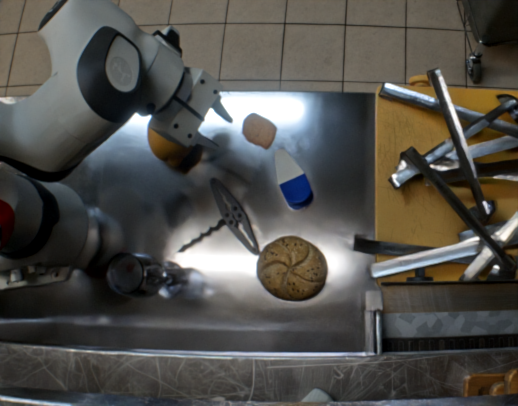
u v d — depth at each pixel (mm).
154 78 613
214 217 886
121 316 827
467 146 973
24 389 275
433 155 906
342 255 921
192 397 559
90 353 540
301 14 1853
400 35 1914
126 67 535
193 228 876
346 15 1888
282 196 915
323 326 897
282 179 896
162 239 862
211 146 745
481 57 1840
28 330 783
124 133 872
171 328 843
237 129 916
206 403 301
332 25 1870
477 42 1829
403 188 939
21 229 643
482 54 1841
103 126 519
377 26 1904
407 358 616
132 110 542
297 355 600
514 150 990
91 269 826
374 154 958
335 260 918
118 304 829
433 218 942
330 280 911
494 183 973
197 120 694
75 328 805
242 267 884
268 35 1818
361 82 1862
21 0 1636
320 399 564
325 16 1870
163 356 559
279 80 1806
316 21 1860
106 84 503
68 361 532
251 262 888
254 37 1807
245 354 593
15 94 1592
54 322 797
